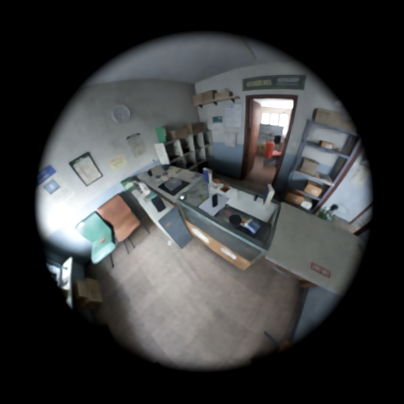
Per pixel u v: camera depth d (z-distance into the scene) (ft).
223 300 3.226
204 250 5.027
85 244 4.102
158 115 5.162
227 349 1.821
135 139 4.834
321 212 4.158
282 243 1.911
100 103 2.607
